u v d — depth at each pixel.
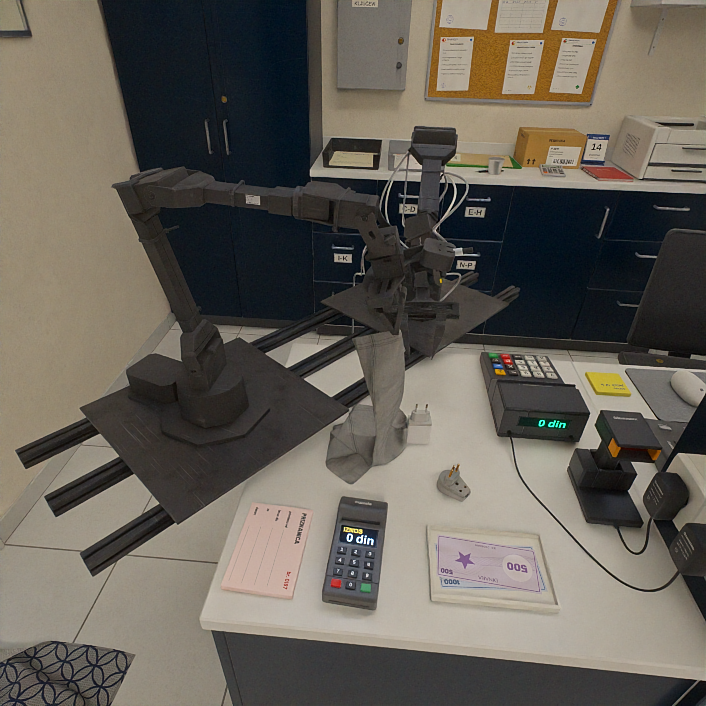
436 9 2.103
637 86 2.215
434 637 0.641
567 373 1.144
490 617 0.665
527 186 2.078
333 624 0.652
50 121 1.648
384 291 0.695
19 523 1.616
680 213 2.089
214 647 1.313
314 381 1.095
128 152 2.143
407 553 0.742
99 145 1.929
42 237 1.645
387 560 0.731
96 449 1.904
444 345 1.165
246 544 0.738
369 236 0.678
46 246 1.667
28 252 1.585
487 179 2.060
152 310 2.461
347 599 0.655
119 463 0.845
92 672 1.255
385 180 2.110
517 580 0.705
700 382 1.064
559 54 2.158
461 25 2.127
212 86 1.984
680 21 2.070
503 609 0.674
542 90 2.243
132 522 0.741
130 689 1.227
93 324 1.966
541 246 2.221
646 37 2.110
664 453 0.873
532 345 2.584
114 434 0.888
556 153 2.184
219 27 1.865
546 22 2.098
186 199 0.675
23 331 1.586
